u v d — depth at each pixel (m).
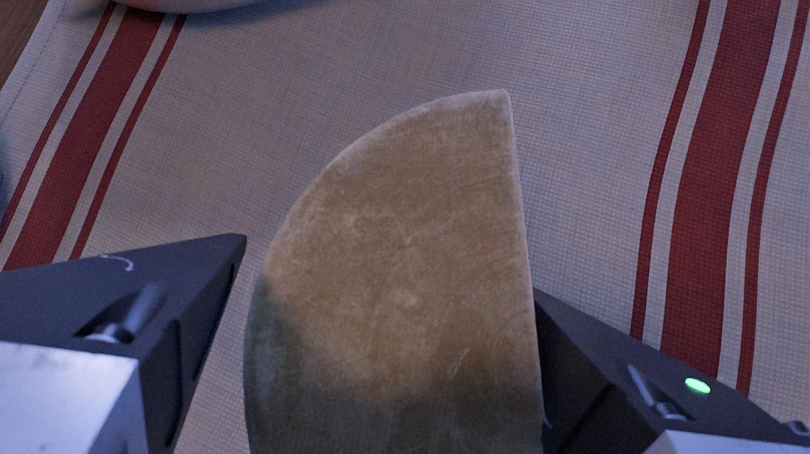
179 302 0.080
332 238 0.112
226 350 0.201
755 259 0.190
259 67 0.231
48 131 0.233
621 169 0.203
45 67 0.241
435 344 0.109
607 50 0.216
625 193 0.201
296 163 0.218
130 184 0.223
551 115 0.212
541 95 0.214
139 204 0.220
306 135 0.220
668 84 0.210
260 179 0.217
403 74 0.223
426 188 0.116
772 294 0.186
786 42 0.209
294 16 0.235
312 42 0.231
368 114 0.220
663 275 0.192
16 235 0.222
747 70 0.208
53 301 0.071
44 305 0.069
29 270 0.079
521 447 0.107
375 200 0.114
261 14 0.237
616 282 0.193
